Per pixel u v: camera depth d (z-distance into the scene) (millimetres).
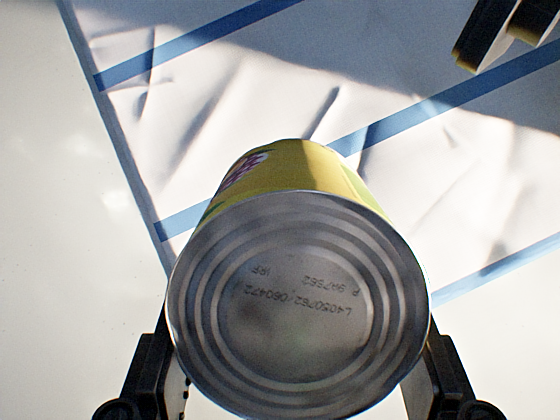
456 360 140
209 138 325
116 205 322
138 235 318
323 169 154
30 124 334
